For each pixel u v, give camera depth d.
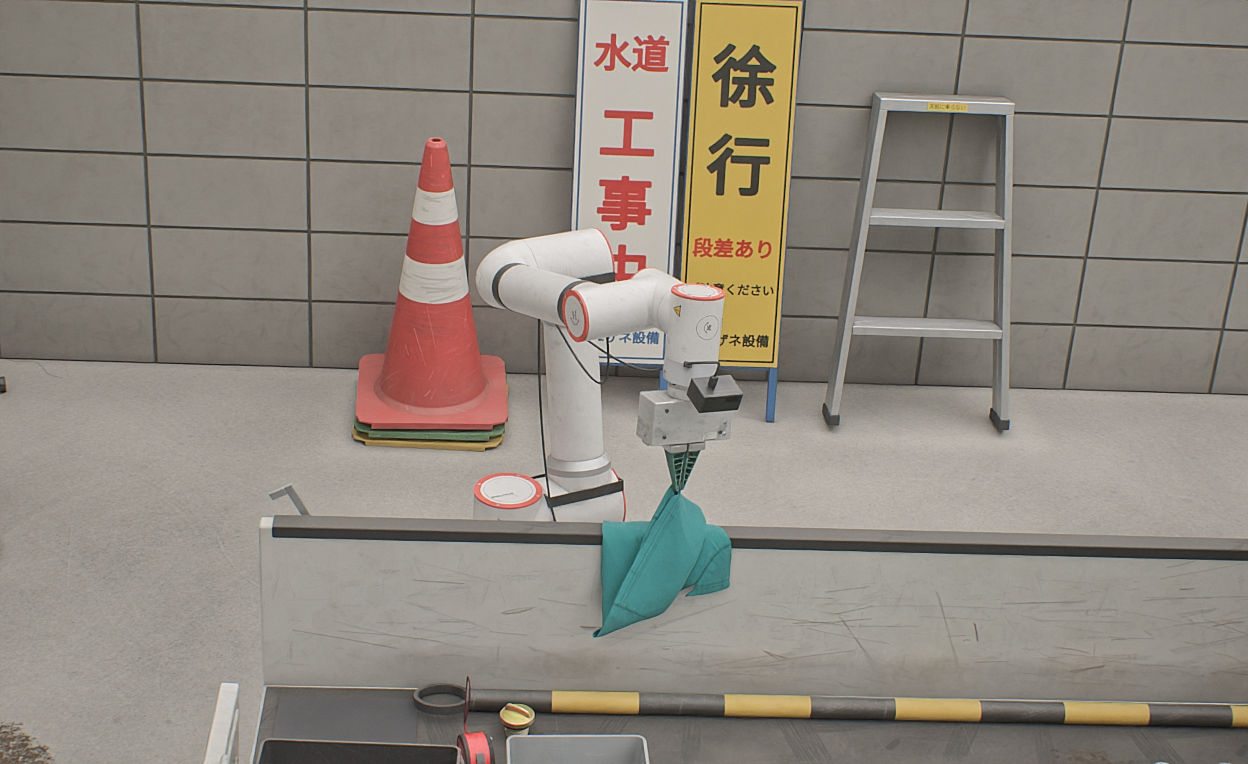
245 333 5.563
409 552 3.181
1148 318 5.667
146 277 5.474
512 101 5.296
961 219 5.322
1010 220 5.331
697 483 5.195
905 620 3.281
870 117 5.341
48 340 5.545
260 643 4.487
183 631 4.510
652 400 3.077
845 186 5.446
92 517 4.895
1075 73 5.331
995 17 5.252
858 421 5.531
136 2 5.138
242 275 5.484
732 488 5.183
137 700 4.286
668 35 5.188
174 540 4.828
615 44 5.187
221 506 4.971
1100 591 3.273
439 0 5.165
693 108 5.244
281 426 5.330
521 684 3.304
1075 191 5.483
